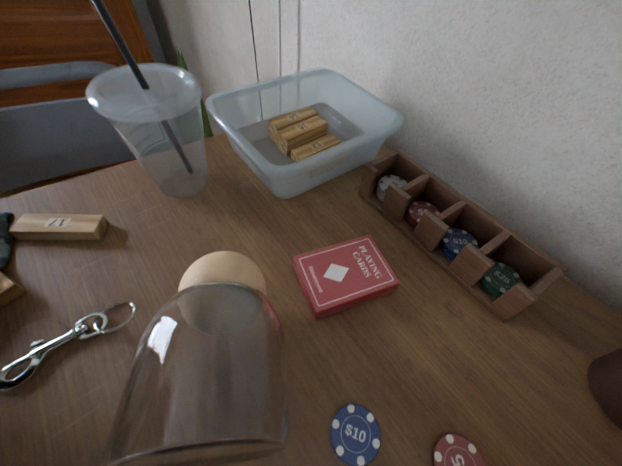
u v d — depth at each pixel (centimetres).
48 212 34.9
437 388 26.0
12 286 27.8
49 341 26.4
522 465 23.3
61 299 28.7
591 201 32.8
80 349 26.2
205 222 35.5
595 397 26.3
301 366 26.3
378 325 29.1
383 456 22.9
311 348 27.3
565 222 35.6
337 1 48.0
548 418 25.4
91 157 55.6
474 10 33.7
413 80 43.1
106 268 31.0
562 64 29.9
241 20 74.0
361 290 29.1
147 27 134.7
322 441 23.2
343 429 23.4
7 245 31.5
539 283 27.4
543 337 29.6
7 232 31.9
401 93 45.7
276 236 34.9
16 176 51.6
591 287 36.7
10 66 108.3
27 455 21.9
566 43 29.1
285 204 38.2
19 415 23.3
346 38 49.7
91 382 24.7
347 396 25.1
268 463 22.2
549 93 31.5
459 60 37.0
